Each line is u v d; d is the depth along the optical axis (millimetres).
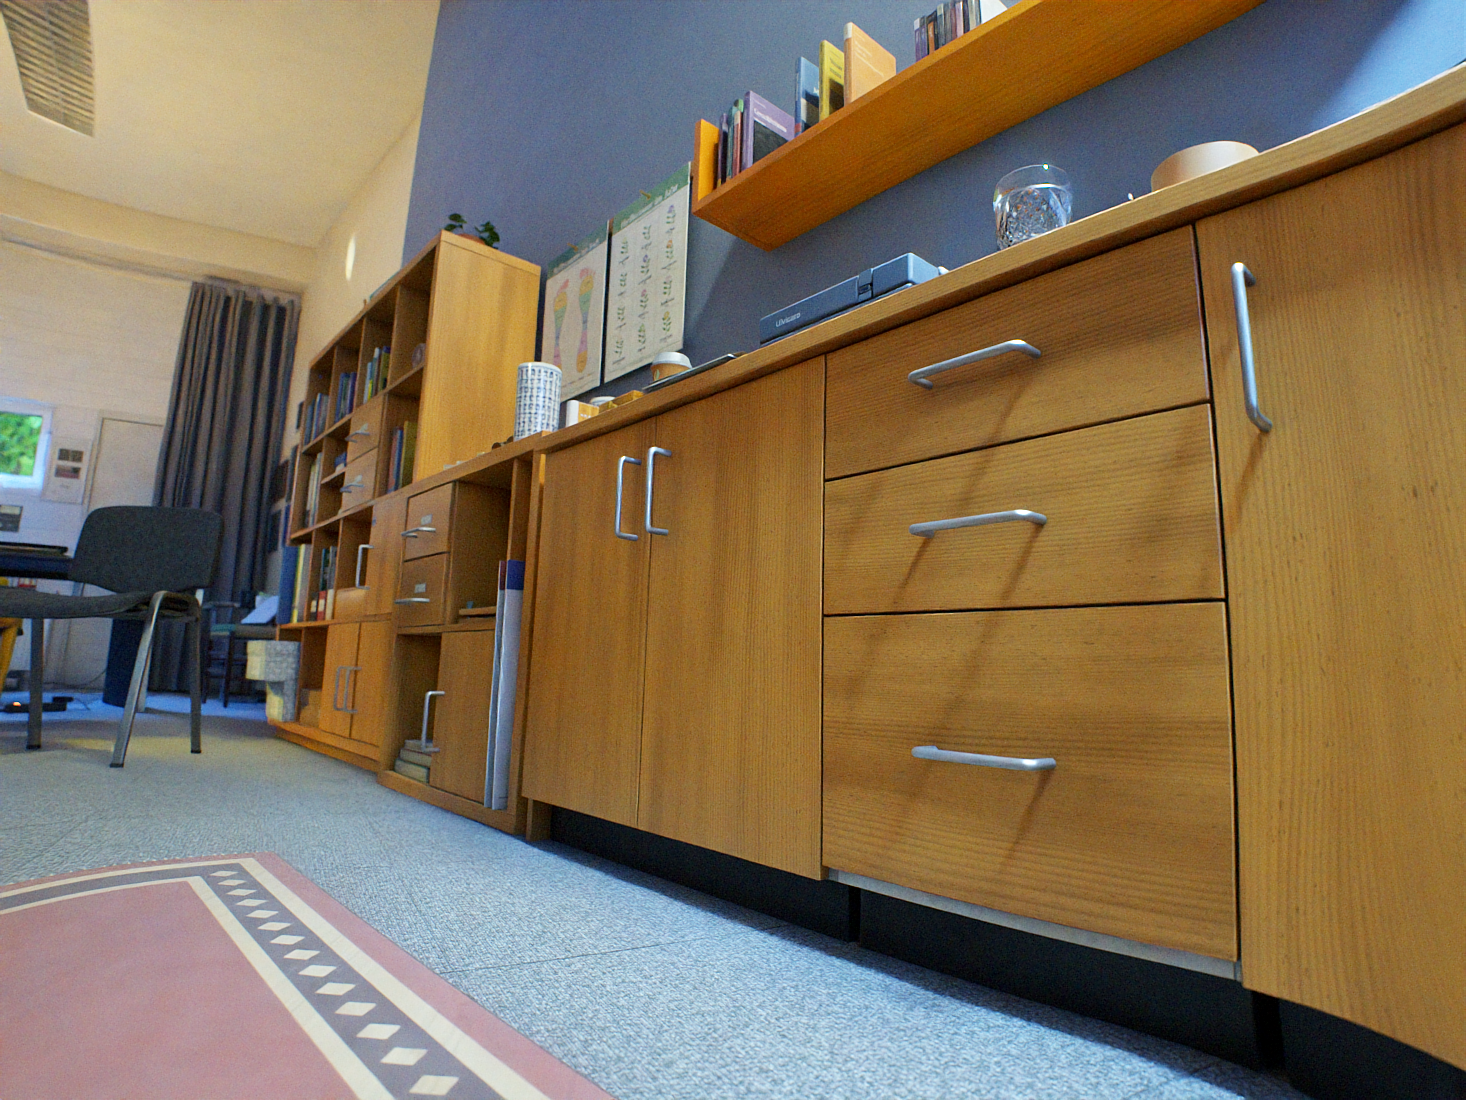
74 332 6140
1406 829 544
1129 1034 703
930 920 885
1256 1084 621
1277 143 1034
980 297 873
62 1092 590
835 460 999
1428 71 935
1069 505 766
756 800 1025
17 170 5832
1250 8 1077
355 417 2844
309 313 6648
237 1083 570
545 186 2731
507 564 1671
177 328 6510
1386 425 582
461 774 1733
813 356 1058
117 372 6253
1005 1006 774
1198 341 696
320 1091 560
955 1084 616
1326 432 612
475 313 2454
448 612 1930
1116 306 756
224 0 4199
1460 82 569
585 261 2398
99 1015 684
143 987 728
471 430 2405
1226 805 632
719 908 1093
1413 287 580
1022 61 1201
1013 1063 651
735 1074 631
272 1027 653
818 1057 664
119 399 6237
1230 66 1091
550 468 1560
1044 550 779
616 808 1249
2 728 3046
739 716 1068
